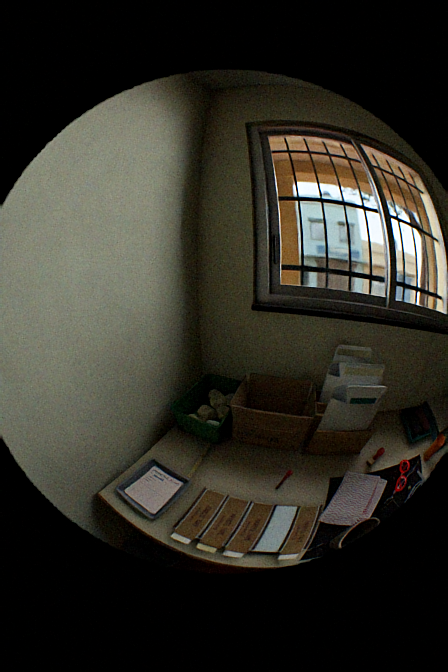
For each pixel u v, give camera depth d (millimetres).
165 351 530
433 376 275
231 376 709
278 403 546
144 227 378
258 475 323
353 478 200
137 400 416
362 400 293
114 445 306
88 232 232
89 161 130
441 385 222
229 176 494
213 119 381
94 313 291
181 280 569
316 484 246
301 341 558
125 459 327
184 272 578
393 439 258
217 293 642
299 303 560
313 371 562
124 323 375
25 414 79
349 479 204
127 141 179
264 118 306
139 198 327
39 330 160
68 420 196
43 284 160
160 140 274
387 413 402
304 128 288
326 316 488
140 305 419
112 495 164
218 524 149
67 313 226
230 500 229
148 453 374
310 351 552
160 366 511
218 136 430
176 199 458
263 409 575
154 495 219
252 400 582
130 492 201
